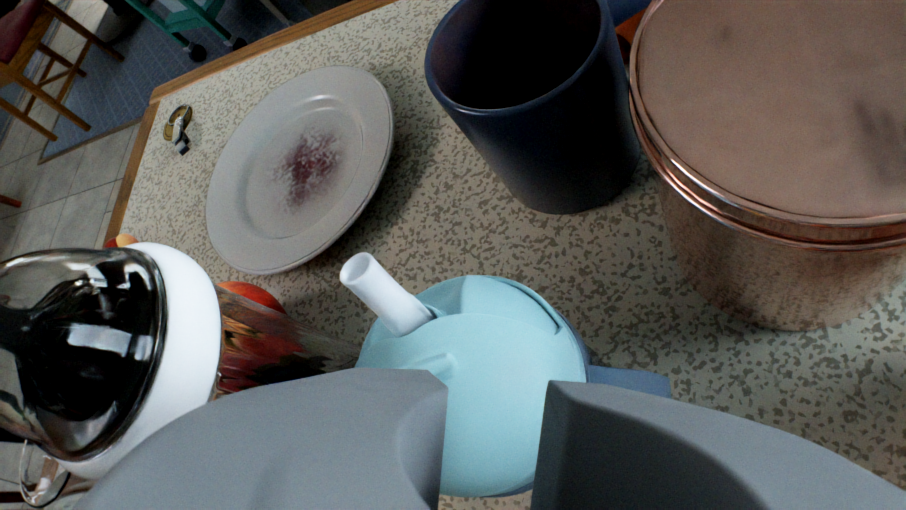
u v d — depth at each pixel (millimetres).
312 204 363
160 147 503
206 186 440
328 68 394
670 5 161
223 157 412
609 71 205
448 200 321
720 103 141
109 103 2389
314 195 365
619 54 214
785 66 136
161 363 143
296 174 382
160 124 522
